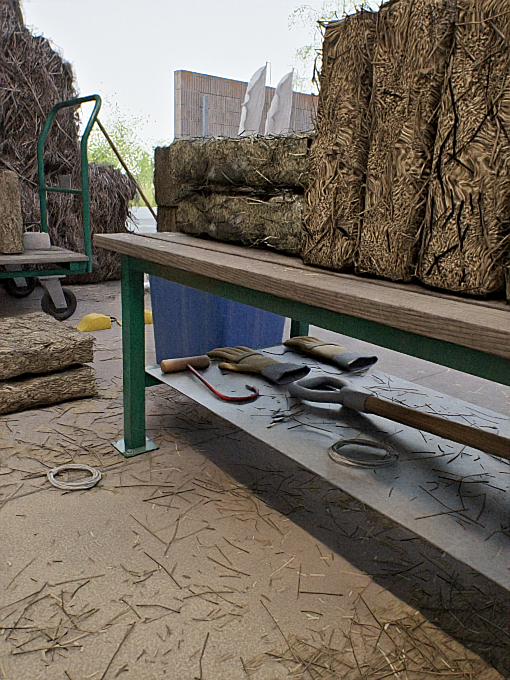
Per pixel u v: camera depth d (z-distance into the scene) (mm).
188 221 1250
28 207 3108
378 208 754
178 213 1280
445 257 669
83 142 2419
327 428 1035
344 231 796
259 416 1075
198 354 1783
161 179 3443
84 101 2570
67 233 3300
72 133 3156
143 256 1069
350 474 871
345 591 906
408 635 822
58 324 1774
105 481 1202
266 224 1029
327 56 788
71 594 873
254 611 854
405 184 710
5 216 2372
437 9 644
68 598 864
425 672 755
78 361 1623
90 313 2706
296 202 948
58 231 3301
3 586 884
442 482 860
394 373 2013
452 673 755
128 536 1021
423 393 1241
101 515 1081
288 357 1460
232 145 1062
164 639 792
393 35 693
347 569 959
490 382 1963
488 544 713
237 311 1729
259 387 1231
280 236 991
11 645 775
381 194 749
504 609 883
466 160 632
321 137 821
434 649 799
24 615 828
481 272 641
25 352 1510
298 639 801
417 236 710
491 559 683
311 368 1379
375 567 967
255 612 852
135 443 1340
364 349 2302
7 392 1489
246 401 1148
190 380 1256
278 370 1269
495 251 630
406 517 763
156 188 3486
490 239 629
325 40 789
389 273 751
